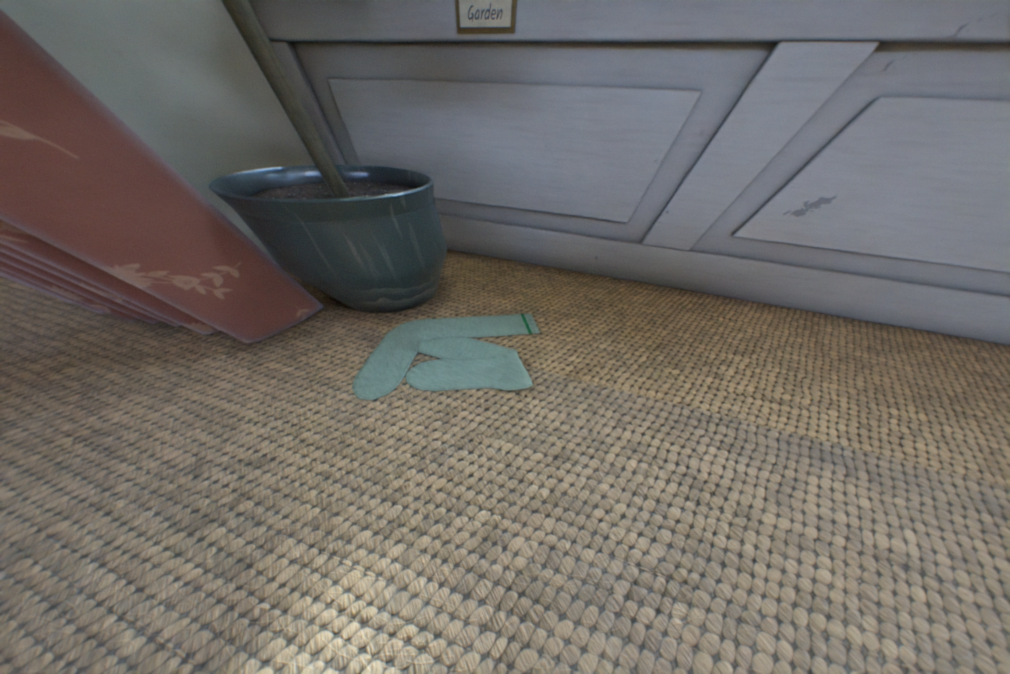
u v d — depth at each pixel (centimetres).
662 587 18.2
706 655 16.0
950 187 29.2
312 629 16.0
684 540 20.3
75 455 23.1
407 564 18.5
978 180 28.2
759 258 42.8
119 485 21.5
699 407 30.1
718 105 29.5
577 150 36.8
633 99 30.7
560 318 42.2
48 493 20.8
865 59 24.3
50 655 14.9
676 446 26.3
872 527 21.6
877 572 19.4
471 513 21.1
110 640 15.4
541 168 40.2
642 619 17.0
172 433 25.0
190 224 22.6
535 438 26.2
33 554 18.1
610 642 16.2
